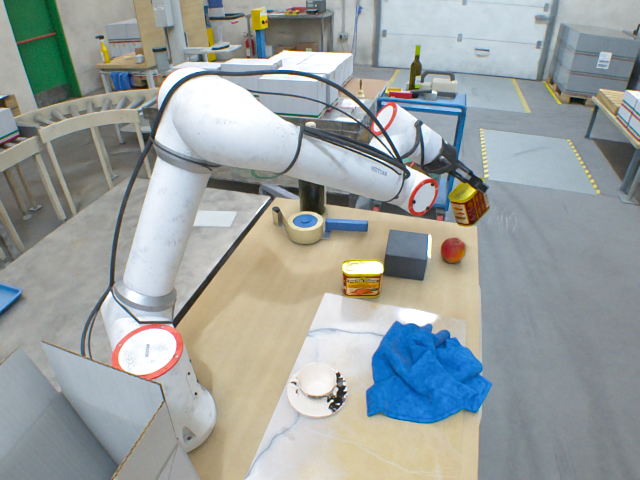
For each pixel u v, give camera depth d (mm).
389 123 795
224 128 506
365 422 735
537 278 2301
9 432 431
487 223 2791
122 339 639
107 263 1146
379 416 745
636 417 1536
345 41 6849
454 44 6271
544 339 1925
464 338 894
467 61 6356
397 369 784
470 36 6126
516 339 1935
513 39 5947
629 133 3058
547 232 2685
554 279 2288
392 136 813
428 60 6541
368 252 1166
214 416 735
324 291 1035
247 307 993
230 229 1279
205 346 893
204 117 511
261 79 2446
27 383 458
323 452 689
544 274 2328
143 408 448
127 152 4001
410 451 685
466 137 4123
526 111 4857
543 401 1643
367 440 706
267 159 537
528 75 6171
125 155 3939
